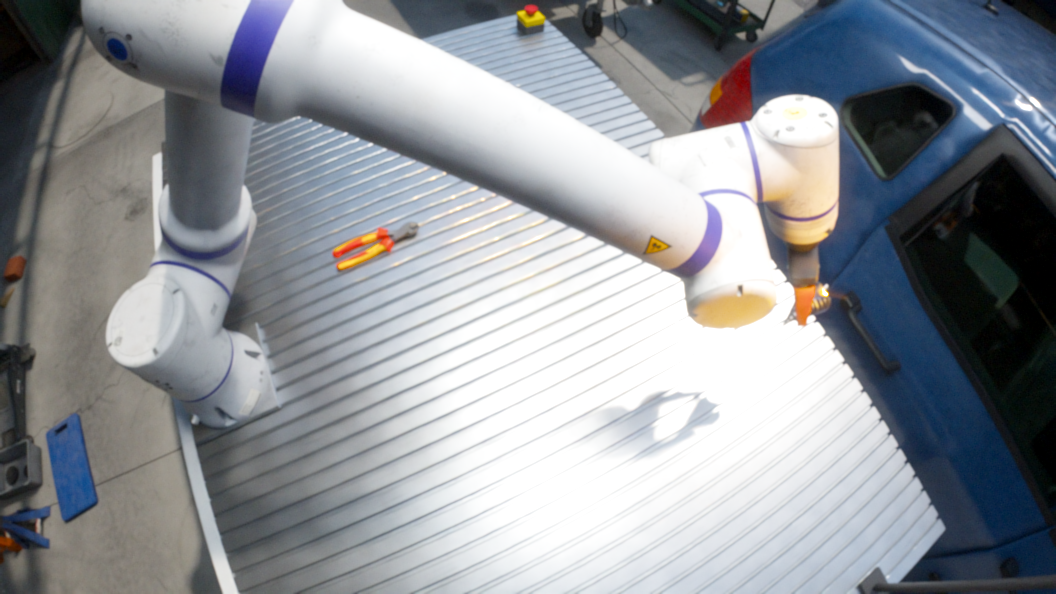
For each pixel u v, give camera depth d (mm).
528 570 762
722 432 873
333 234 1077
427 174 1147
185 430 853
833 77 1002
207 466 820
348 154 1185
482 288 1006
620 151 396
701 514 814
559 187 376
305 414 881
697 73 2757
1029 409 847
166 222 639
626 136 1223
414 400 897
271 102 284
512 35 1434
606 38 2894
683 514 804
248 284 1007
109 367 1814
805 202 519
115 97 2736
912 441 1019
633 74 2715
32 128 2660
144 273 2042
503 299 996
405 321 970
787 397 904
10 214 2254
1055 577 354
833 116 457
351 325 964
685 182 527
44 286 2004
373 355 936
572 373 926
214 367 735
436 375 921
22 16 2596
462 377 919
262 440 850
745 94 1240
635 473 840
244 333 933
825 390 909
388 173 1160
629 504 814
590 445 863
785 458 847
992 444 818
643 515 805
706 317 493
